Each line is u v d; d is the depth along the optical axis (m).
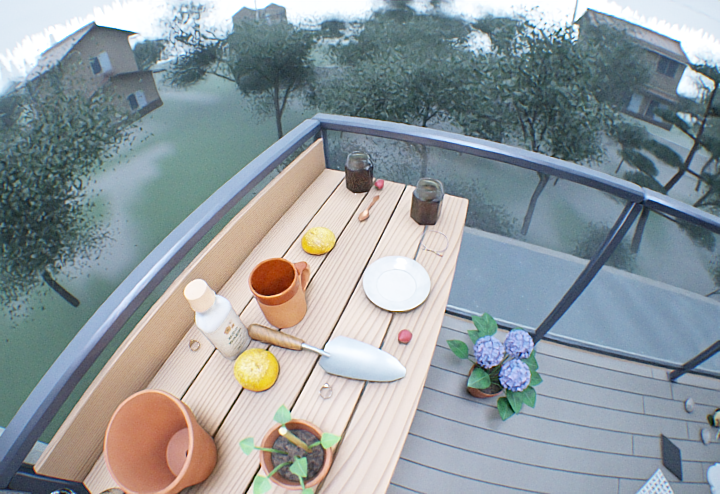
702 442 0.616
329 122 0.804
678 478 0.559
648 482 0.595
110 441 0.241
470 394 1.020
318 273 0.589
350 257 0.618
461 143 0.693
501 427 0.908
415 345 0.470
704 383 0.799
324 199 0.766
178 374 0.426
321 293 0.554
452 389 1.043
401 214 0.713
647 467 0.644
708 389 0.772
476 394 0.967
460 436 0.905
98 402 0.305
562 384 0.991
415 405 0.396
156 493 0.206
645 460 0.667
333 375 0.437
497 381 0.946
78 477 0.253
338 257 0.619
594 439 0.795
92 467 0.281
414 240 0.648
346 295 0.549
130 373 0.366
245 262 0.614
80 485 0.271
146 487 0.224
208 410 0.386
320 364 0.439
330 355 0.459
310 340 0.482
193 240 0.484
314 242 0.609
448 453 0.863
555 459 0.778
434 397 1.026
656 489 0.563
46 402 0.236
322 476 0.270
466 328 1.237
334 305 0.533
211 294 0.369
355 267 0.598
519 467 0.786
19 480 0.174
